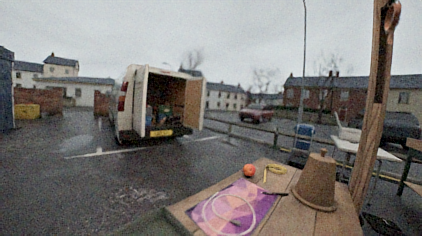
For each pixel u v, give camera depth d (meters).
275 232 0.339
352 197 0.522
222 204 0.460
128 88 2.225
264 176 0.680
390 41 0.398
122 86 2.140
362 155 0.508
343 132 1.886
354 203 0.514
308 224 0.361
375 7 0.464
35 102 4.458
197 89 2.764
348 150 1.372
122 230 0.277
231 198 0.497
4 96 2.313
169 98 4.296
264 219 0.390
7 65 2.358
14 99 3.999
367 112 0.499
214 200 0.476
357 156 0.534
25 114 3.695
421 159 1.169
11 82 2.530
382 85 0.472
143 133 1.922
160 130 2.755
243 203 0.468
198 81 2.744
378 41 0.462
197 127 2.750
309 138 3.086
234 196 0.510
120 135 2.185
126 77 2.172
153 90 4.464
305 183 0.483
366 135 0.500
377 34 0.463
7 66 2.359
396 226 0.944
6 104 2.379
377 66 0.486
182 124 3.318
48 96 4.748
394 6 0.354
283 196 0.510
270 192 0.523
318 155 0.498
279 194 0.515
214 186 0.581
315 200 0.436
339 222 0.360
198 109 2.731
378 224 0.979
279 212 0.420
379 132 0.467
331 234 0.320
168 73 2.766
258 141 4.057
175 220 0.336
